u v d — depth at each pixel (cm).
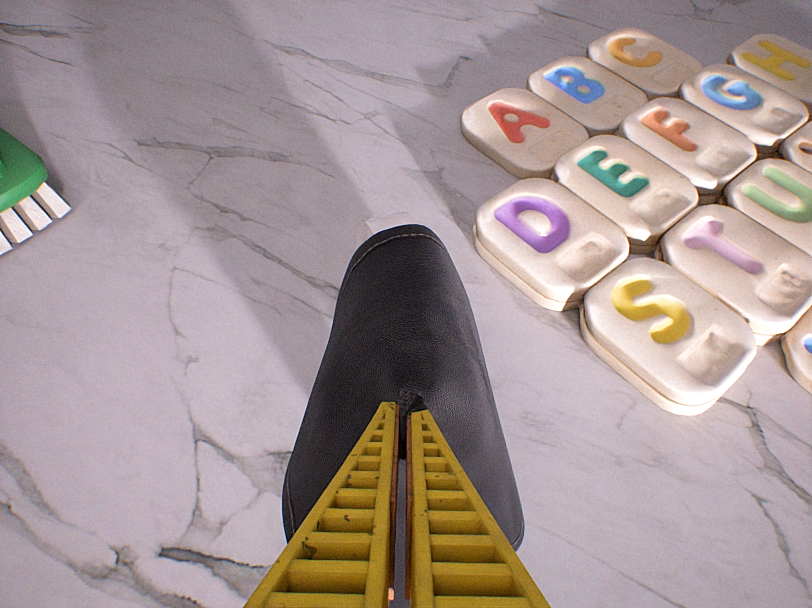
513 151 39.9
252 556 25.8
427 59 47.6
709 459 28.9
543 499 27.6
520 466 28.5
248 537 26.3
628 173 37.7
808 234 35.1
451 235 36.8
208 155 40.4
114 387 30.3
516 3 53.0
